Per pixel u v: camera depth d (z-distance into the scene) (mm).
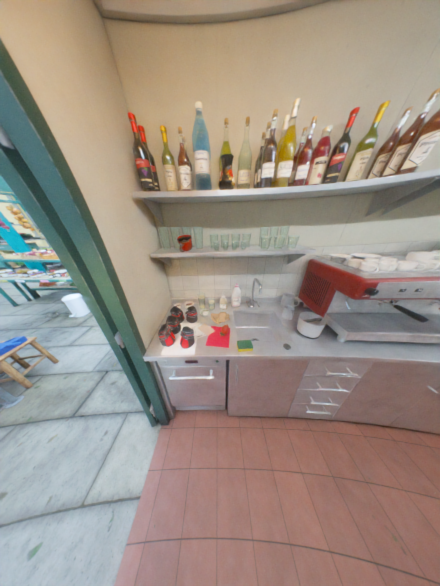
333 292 915
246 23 704
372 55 749
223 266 1198
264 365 896
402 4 711
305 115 809
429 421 1121
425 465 1125
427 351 869
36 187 479
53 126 450
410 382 932
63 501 1014
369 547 885
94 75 618
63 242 530
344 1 698
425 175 726
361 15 711
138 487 1013
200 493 976
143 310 860
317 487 1001
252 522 905
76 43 567
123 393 1494
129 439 1199
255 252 904
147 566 840
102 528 927
